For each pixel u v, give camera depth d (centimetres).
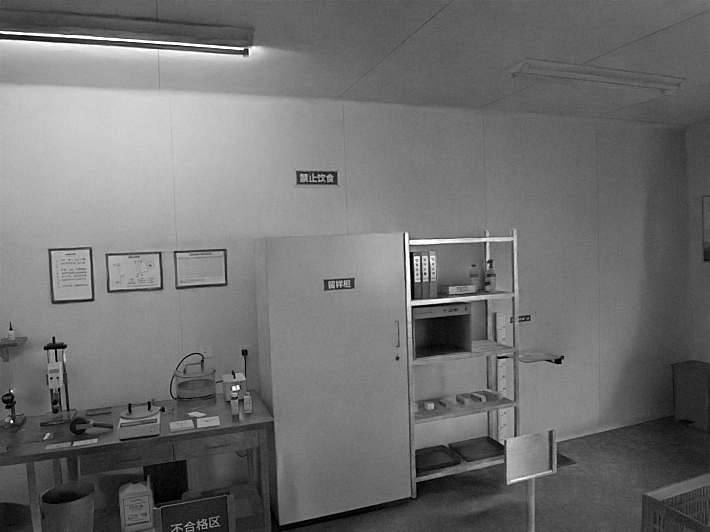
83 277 310.5
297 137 353.5
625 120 452.2
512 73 299.0
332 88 332.6
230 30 230.4
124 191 317.3
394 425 334.5
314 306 313.2
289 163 352.3
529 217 421.9
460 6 218.0
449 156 394.4
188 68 282.7
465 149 399.0
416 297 349.9
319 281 313.7
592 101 385.3
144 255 322.1
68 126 305.1
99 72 281.4
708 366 451.3
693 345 488.9
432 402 369.8
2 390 297.7
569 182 435.0
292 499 312.6
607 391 458.4
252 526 289.1
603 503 331.5
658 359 479.2
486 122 404.7
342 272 318.5
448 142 393.7
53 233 304.5
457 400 381.2
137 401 324.1
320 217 361.1
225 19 222.3
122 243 318.0
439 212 393.1
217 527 153.4
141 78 295.5
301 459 313.7
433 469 358.8
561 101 383.4
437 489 362.0
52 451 246.4
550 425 437.4
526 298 423.7
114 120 313.7
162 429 273.8
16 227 297.5
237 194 341.1
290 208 353.6
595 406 454.2
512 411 420.2
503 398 385.3
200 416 292.8
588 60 291.5
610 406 460.4
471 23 236.2
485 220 407.5
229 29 229.8
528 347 423.3
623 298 460.8
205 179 333.7
